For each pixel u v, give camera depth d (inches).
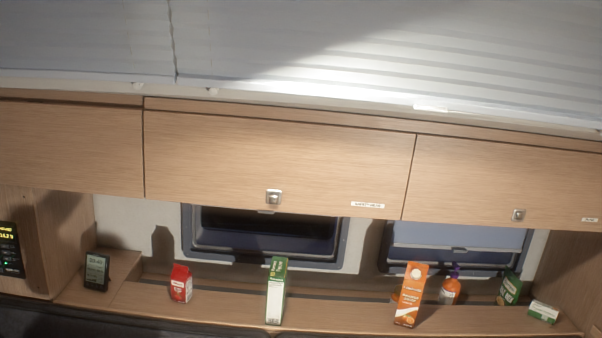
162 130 42.18
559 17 27.76
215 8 29.14
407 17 28.91
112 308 50.94
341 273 67.16
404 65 31.56
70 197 54.73
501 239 64.79
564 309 59.07
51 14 29.77
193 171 43.68
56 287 51.59
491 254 71.34
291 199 44.86
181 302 54.65
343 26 29.80
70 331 48.43
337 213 45.48
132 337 48.73
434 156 43.52
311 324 53.63
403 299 53.26
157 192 44.40
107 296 53.79
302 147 43.01
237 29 30.37
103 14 29.71
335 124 43.08
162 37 31.10
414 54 30.71
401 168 43.90
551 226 46.60
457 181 44.49
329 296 65.71
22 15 29.92
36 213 46.19
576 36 28.47
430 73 31.63
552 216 46.16
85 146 42.58
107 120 41.71
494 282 68.52
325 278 67.43
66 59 32.57
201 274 66.93
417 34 29.78
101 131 42.08
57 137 42.19
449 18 28.83
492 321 56.44
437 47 30.15
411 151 43.31
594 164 44.10
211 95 34.99
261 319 53.60
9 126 41.65
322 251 68.00
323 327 53.27
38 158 42.92
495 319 56.90
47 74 33.05
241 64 32.40
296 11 28.98
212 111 42.12
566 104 32.47
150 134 42.30
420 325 54.97
